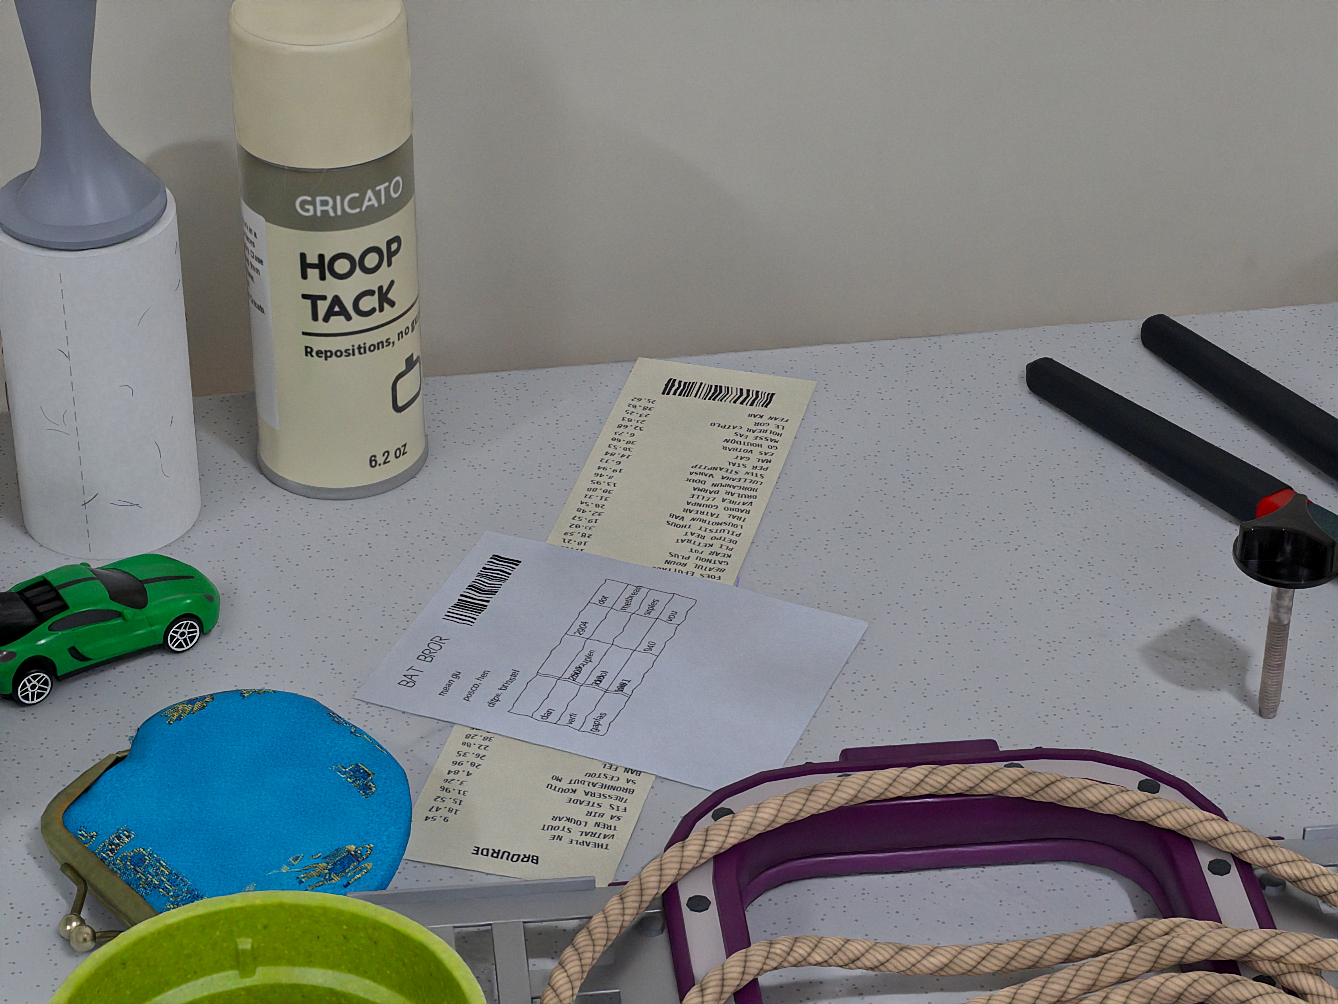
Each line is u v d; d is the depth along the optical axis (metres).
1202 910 0.840
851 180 1.127
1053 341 1.108
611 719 0.940
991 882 0.886
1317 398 1.080
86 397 0.973
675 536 1.014
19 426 0.991
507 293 1.129
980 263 1.152
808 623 0.978
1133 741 0.935
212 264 1.105
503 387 1.083
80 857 0.874
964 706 0.948
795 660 0.964
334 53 0.950
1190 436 1.038
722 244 1.132
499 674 0.957
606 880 0.885
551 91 1.091
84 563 0.969
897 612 0.984
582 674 0.957
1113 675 0.960
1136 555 1.008
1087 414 1.059
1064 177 1.139
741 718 0.942
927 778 0.872
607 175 1.111
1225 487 1.018
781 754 0.929
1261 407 1.056
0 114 1.064
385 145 0.973
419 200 1.104
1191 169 1.146
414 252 1.007
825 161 1.121
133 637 0.953
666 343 1.149
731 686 0.953
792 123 1.111
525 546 1.009
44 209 0.954
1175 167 1.144
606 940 0.822
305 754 0.889
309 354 1.003
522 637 0.971
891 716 0.944
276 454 1.030
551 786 0.917
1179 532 1.018
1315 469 1.047
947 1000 0.849
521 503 1.029
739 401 1.076
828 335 1.158
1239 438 1.061
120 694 0.950
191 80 1.068
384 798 0.874
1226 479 1.018
